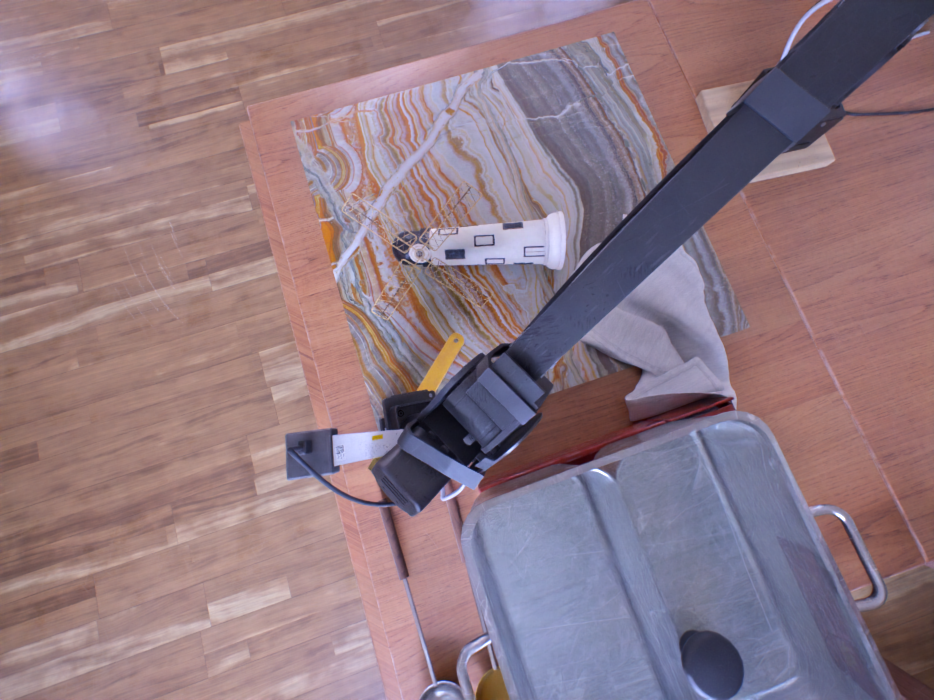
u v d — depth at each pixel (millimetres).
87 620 1181
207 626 1180
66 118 1477
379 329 577
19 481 1248
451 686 492
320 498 1247
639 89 653
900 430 561
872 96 657
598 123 641
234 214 1416
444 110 643
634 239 251
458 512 525
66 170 1440
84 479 1251
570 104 647
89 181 1433
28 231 1396
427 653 485
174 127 1475
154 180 1436
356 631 1181
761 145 215
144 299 1357
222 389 1305
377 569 521
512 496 344
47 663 1161
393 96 647
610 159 630
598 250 309
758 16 683
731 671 278
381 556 524
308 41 1548
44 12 1557
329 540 1225
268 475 1258
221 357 1324
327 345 574
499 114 643
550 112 644
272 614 1188
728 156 222
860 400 568
